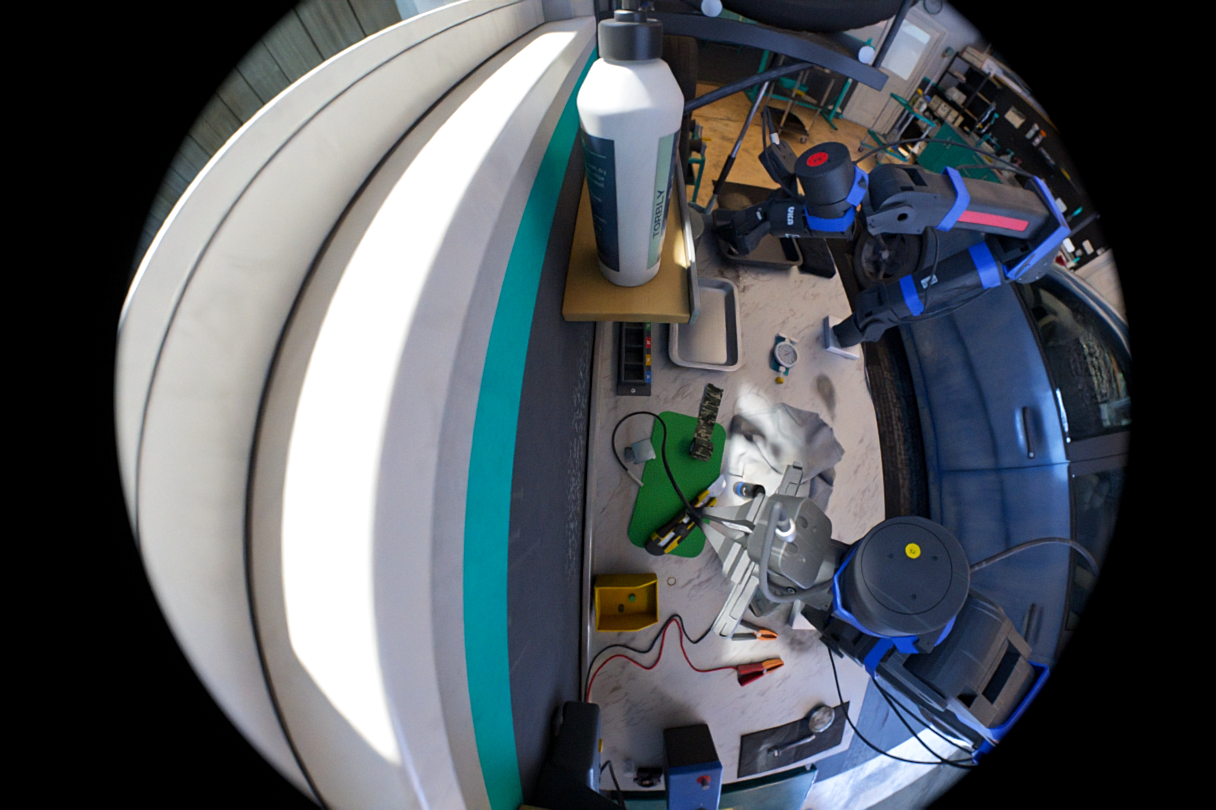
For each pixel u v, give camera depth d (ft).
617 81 0.286
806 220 0.898
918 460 4.072
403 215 0.171
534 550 0.570
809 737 0.888
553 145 0.556
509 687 0.355
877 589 0.289
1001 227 0.431
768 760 0.878
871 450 1.435
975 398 2.541
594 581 1.288
